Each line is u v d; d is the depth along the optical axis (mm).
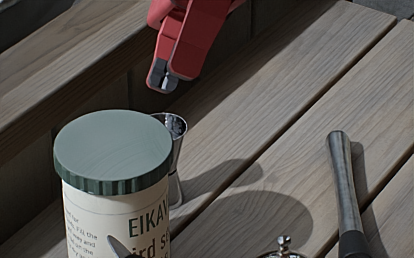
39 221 1095
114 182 915
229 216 1102
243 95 1270
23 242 1070
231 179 1155
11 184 1126
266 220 1097
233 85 1286
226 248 1064
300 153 1183
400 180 1148
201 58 644
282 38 1369
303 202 1119
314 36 1373
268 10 1481
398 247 1067
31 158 1141
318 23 1398
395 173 1176
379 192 1152
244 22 1435
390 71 1310
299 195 1128
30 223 1093
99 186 917
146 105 1298
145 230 960
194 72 643
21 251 1060
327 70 1312
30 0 1491
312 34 1377
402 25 1394
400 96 1269
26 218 1168
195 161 1173
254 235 1079
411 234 1081
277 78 1298
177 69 641
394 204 1118
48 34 1160
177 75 649
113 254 964
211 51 1387
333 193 1130
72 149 946
